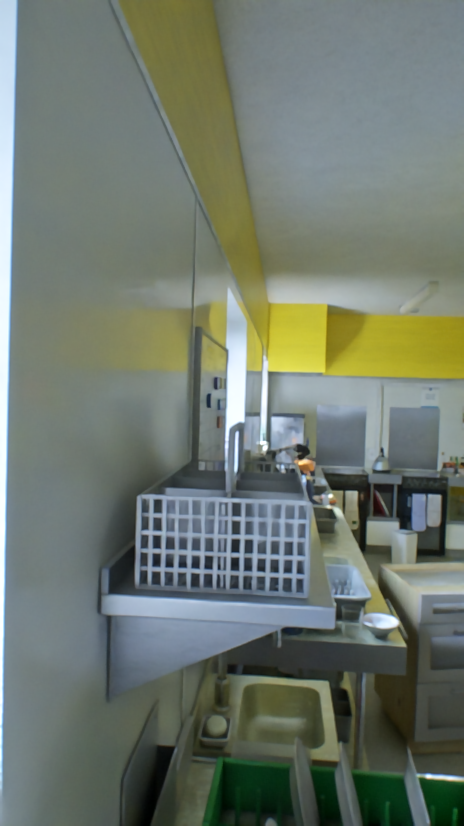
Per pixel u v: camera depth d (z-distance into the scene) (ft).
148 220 2.849
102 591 2.246
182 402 3.945
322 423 24.169
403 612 9.918
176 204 3.523
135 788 2.879
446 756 9.590
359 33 5.170
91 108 2.001
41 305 1.650
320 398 24.175
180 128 3.638
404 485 22.044
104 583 2.245
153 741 3.271
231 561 2.627
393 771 9.162
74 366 1.922
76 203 1.892
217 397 5.587
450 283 15.878
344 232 11.358
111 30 2.186
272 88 6.142
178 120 3.567
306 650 6.685
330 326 22.198
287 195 9.382
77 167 1.890
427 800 3.789
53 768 1.846
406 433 23.890
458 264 13.679
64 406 1.846
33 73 1.550
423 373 21.945
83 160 1.942
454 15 4.886
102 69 2.100
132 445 2.686
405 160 7.875
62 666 1.898
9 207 1.454
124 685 2.443
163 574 2.306
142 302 2.785
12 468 1.506
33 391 1.616
